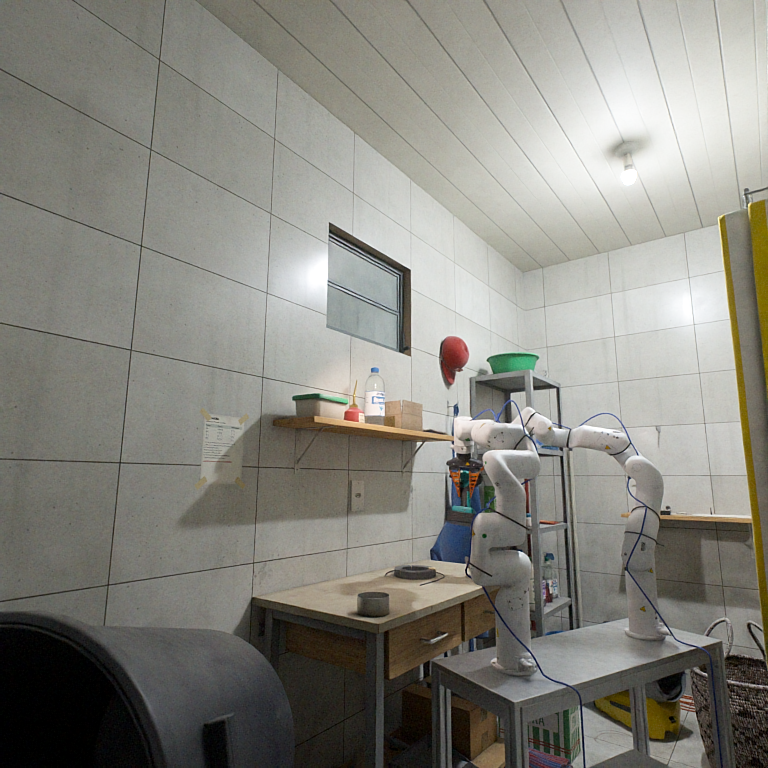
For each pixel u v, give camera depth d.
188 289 1.531
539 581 2.530
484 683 1.313
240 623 1.553
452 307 2.865
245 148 1.769
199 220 1.588
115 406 1.323
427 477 2.475
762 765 1.890
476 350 3.052
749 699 1.927
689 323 3.100
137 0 1.496
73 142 1.308
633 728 1.870
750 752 1.913
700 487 2.942
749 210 1.815
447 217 2.932
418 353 2.528
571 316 3.546
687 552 2.933
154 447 1.395
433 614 1.555
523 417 2.014
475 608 1.765
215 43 1.712
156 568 1.364
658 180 2.645
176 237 1.517
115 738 1.193
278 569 1.691
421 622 1.501
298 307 1.894
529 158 2.472
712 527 2.879
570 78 1.980
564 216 3.010
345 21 1.741
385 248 2.393
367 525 2.078
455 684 1.386
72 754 1.128
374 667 1.322
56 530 1.186
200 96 1.640
